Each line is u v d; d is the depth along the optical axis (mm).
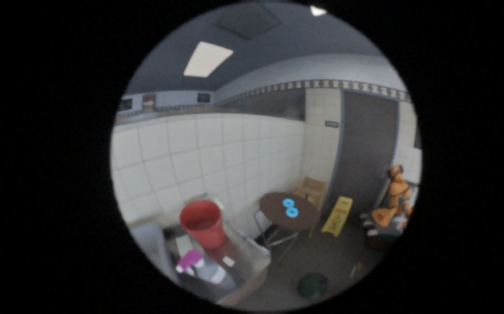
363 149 1032
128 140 178
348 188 1249
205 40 673
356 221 1149
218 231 365
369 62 571
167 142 346
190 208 420
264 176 987
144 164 259
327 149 1384
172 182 389
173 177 392
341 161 1281
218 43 816
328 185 1456
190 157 457
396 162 671
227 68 1658
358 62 686
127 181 181
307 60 1166
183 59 903
